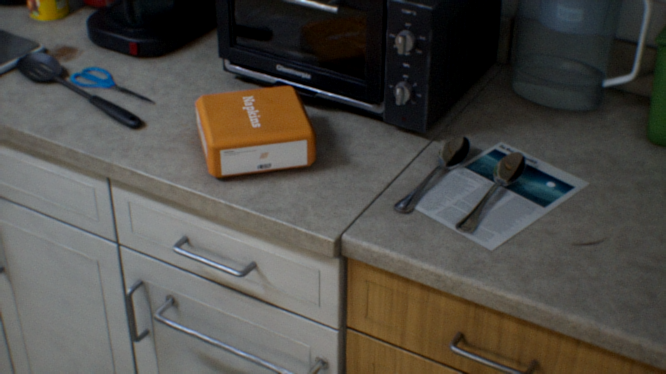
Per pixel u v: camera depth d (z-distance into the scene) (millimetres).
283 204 1488
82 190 1678
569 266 1371
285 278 1529
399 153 1605
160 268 1674
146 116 1697
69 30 1969
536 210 1477
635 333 1261
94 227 1711
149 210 1614
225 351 1694
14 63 1829
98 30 1882
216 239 1566
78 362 1951
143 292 1731
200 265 1617
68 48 1904
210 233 1566
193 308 1681
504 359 1398
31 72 1825
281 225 1455
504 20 1814
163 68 1840
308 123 1550
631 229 1441
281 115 1561
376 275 1444
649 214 1472
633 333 1261
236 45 1733
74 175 1669
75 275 1811
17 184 1765
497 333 1381
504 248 1403
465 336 1414
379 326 1492
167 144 1624
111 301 1793
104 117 1694
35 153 1694
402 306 1448
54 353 1980
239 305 1616
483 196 1506
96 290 1800
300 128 1529
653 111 1602
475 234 1428
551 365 1360
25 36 1947
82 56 1878
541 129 1669
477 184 1533
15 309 1974
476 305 1375
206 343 1710
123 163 1577
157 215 1610
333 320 1520
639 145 1629
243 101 1596
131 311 1713
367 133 1655
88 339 1892
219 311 1648
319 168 1568
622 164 1582
